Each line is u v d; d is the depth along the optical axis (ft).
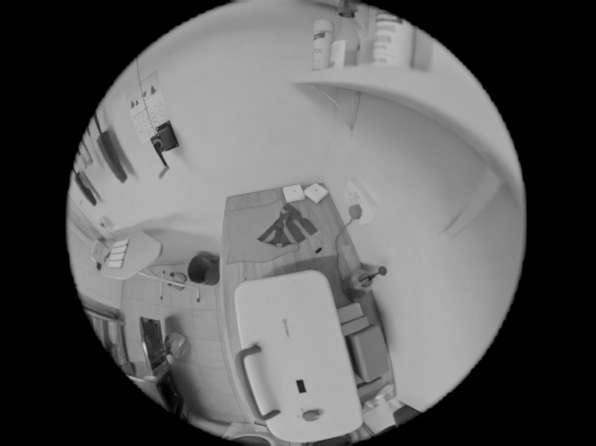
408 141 0.717
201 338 2.841
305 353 0.794
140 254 1.601
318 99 1.417
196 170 1.852
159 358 1.399
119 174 0.961
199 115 1.205
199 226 2.960
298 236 1.966
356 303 1.304
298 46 0.748
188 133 1.337
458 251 0.463
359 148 1.353
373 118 0.975
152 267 4.019
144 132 0.949
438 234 0.629
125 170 1.149
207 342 2.802
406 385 0.464
